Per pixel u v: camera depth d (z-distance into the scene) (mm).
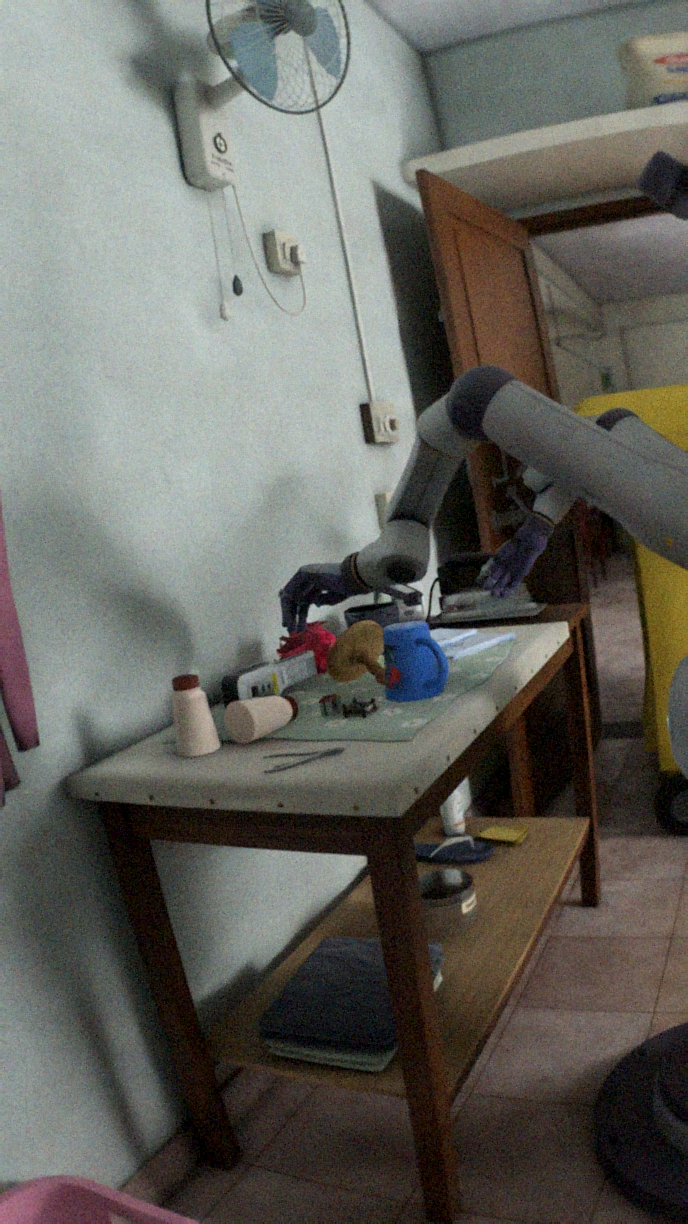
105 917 1208
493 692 1260
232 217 1668
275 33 1382
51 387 1197
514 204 2987
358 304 2172
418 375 2545
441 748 1044
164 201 1459
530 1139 1237
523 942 1473
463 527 2782
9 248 1116
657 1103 1136
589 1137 1205
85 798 1143
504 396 946
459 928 1556
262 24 1327
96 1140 1103
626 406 2142
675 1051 1204
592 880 2011
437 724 1132
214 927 1443
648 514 840
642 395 2123
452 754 1074
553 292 7012
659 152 937
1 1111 960
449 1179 1057
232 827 1089
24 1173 965
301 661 1473
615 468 868
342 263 2133
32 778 1115
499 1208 1082
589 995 1644
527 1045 1518
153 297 1423
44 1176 995
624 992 1622
